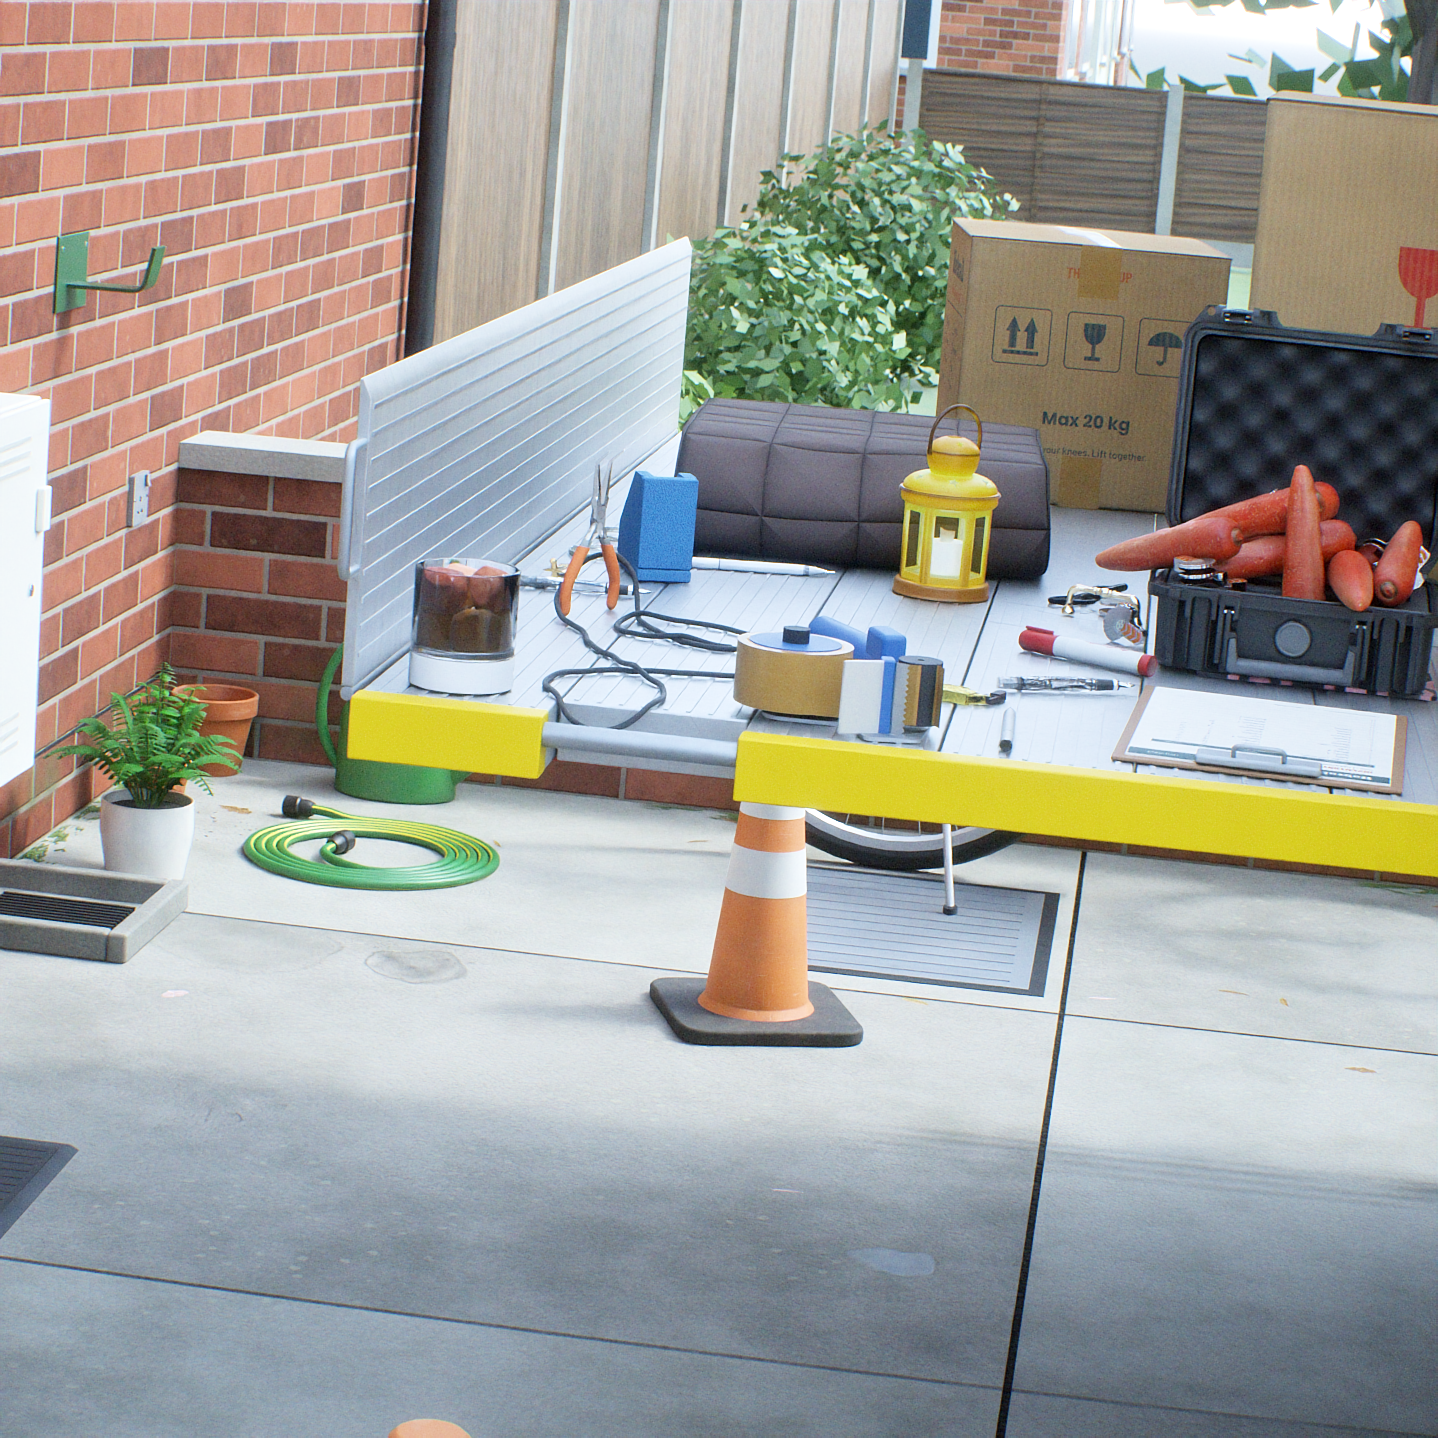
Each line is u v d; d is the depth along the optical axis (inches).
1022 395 163.89
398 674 114.57
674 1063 193.38
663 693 114.14
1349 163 133.50
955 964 217.04
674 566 135.58
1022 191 851.65
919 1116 187.72
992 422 156.46
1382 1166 185.28
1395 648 124.38
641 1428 144.24
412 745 110.66
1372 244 133.92
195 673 255.21
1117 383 163.79
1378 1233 174.79
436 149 315.98
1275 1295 165.15
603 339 154.76
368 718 110.68
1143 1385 153.01
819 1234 168.70
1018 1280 164.66
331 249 290.77
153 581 248.68
